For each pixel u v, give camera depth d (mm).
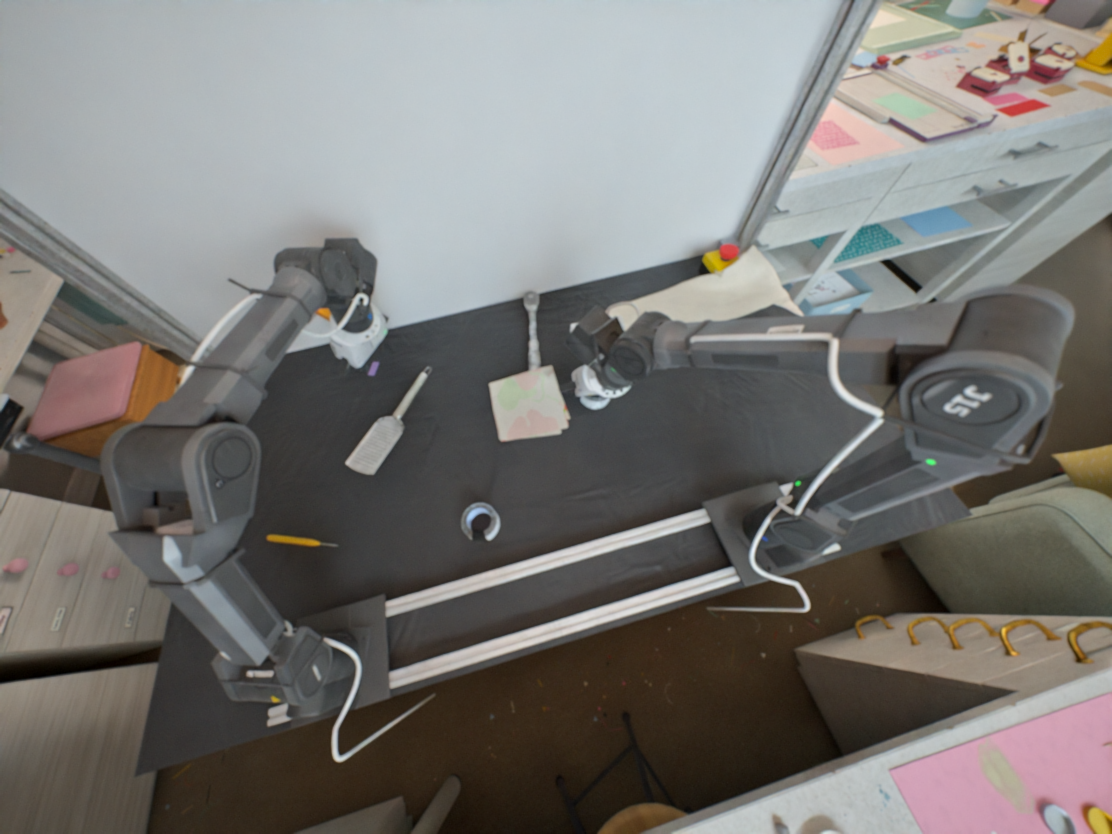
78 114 448
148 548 277
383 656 521
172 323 697
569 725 1112
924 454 272
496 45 492
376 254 700
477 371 789
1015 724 502
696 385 738
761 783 1025
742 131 681
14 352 986
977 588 972
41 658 961
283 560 620
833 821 468
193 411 296
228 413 320
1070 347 1649
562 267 844
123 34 406
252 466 323
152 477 281
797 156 712
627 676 1162
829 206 1018
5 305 1072
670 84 585
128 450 279
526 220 721
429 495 660
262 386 353
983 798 469
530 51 507
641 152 665
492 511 610
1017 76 1009
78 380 1312
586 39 511
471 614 563
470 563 599
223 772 1107
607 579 575
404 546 619
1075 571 781
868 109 981
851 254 1315
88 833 892
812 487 350
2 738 802
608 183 700
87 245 566
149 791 1032
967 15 1255
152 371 1420
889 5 1324
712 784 1030
